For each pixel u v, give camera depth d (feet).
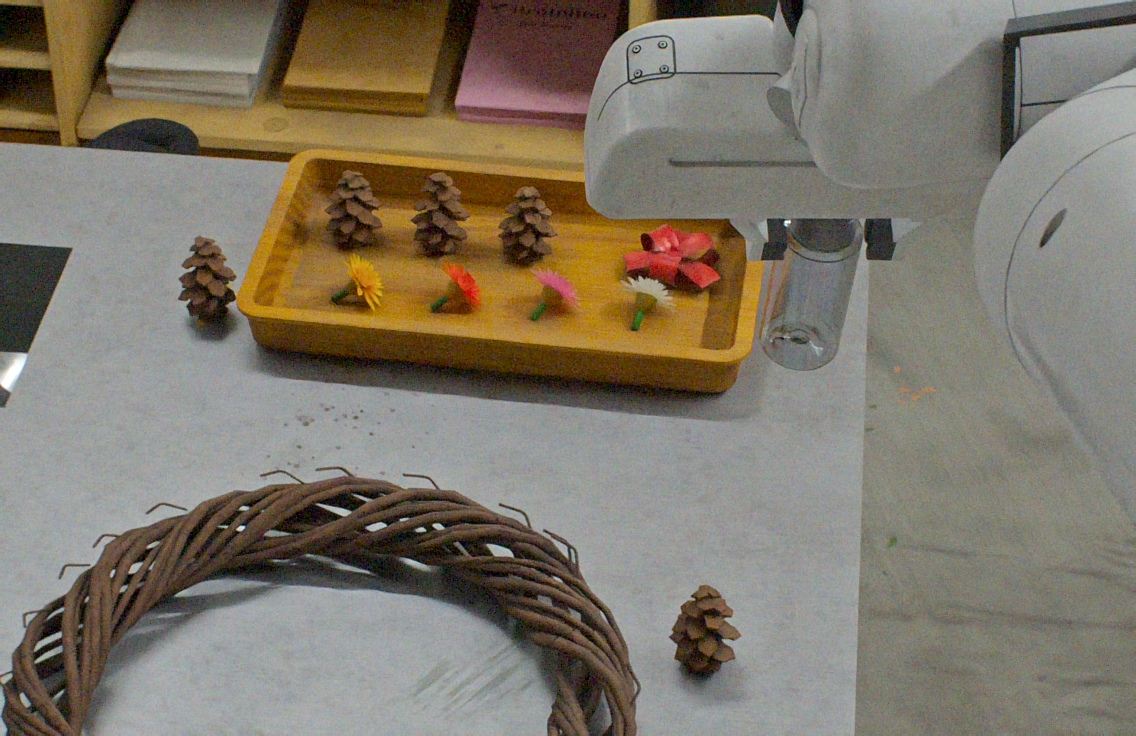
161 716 4.446
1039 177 2.204
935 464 9.498
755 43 3.199
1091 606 8.932
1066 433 9.638
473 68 10.557
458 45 10.877
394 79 10.417
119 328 5.271
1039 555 9.127
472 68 10.557
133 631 4.603
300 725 4.432
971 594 8.973
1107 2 2.632
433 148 10.288
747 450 4.993
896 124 2.624
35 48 10.304
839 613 4.651
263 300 5.240
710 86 3.165
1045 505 9.330
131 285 5.382
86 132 10.404
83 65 10.451
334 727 4.429
